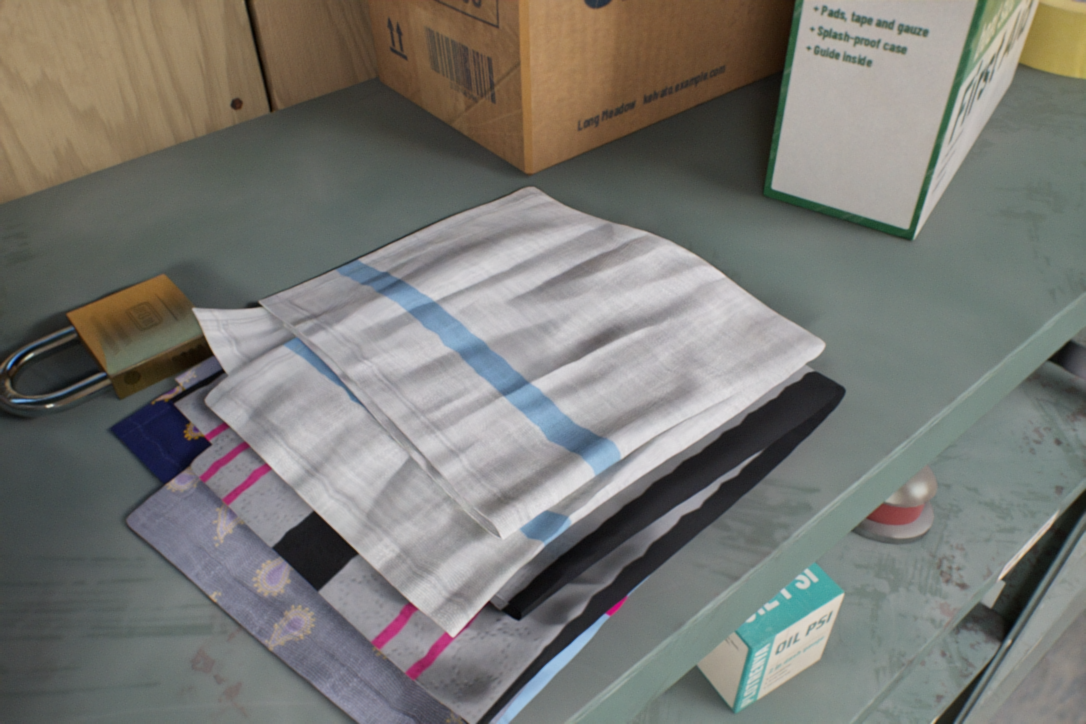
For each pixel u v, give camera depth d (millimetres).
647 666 260
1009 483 716
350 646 258
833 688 588
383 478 291
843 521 316
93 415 335
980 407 362
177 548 287
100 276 401
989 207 434
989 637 988
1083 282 388
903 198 403
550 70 428
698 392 308
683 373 321
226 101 510
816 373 328
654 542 270
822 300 381
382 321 348
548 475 280
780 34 526
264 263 407
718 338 335
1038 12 536
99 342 345
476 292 360
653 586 276
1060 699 1828
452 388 318
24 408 327
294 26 513
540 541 263
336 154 482
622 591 258
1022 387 798
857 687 588
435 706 243
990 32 378
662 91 487
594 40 434
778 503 299
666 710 578
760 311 345
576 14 419
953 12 348
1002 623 1001
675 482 281
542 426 304
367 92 538
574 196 446
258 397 323
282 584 274
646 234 384
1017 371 372
